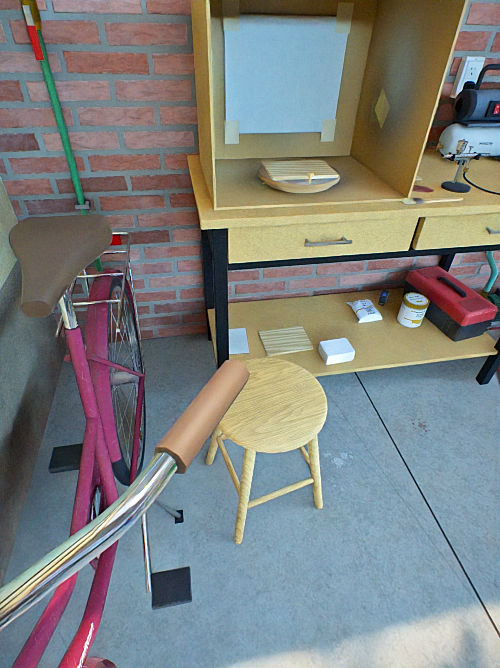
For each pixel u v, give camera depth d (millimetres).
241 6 1073
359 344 1599
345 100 1277
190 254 1637
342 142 1363
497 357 1593
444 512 1261
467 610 1052
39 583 236
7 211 1345
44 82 1171
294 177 1082
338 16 1116
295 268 1782
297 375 1093
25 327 1394
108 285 1026
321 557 1147
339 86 1235
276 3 1082
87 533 249
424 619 1034
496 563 1145
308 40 1140
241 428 948
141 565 1119
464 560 1150
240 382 371
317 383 1071
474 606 1059
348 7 1107
